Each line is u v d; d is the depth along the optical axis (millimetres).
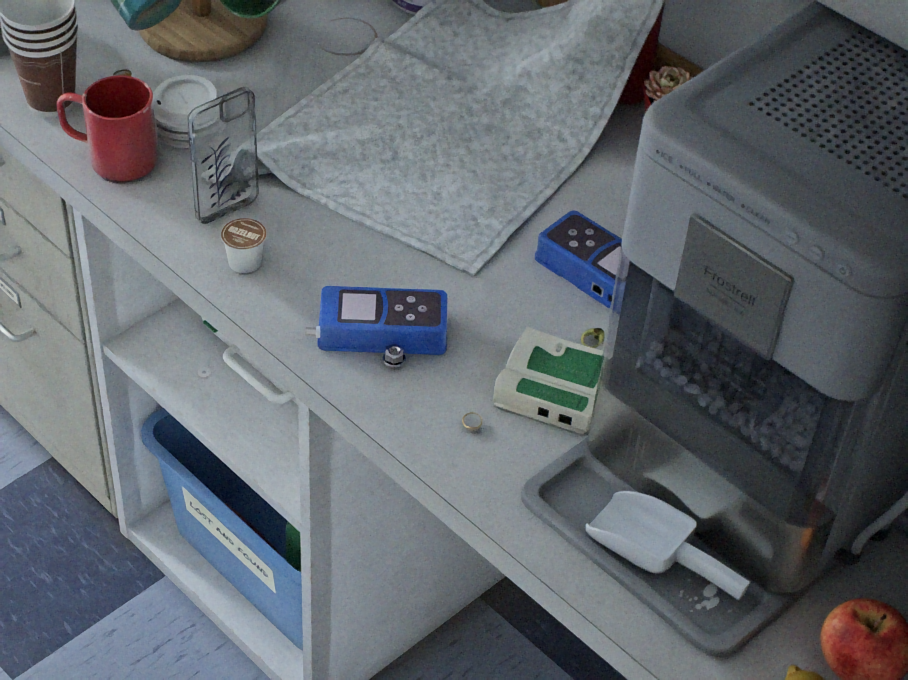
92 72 2219
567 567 1694
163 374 2347
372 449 1821
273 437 2268
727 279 1459
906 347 1428
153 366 2357
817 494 1594
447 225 2006
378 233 2008
